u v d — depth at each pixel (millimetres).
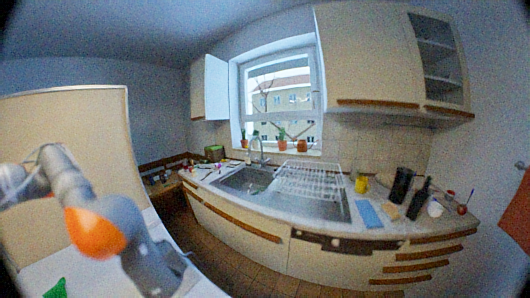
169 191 944
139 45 638
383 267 258
